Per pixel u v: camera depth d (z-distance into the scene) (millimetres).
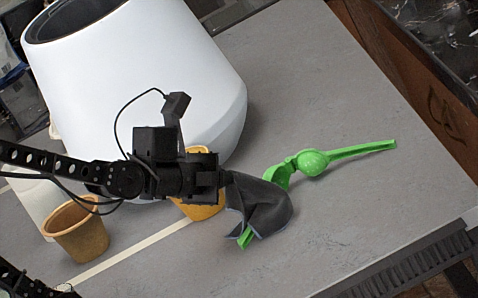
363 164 2325
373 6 3053
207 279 2242
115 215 2632
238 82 2608
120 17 2414
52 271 2553
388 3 2960
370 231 2124
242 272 2207
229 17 3379
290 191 2368
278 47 2976
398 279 2032
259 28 3134
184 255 2354
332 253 2123
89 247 2493
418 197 2143
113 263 2458
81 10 2665
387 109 2460
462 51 2579
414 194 2157
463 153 3084
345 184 2294
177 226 2462
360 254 2080
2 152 1978
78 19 2665
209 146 2509
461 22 2694
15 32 3904
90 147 2513
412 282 2085
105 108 2456
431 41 2685
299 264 2142
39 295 2028
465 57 2551
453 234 2018
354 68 2685
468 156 3035
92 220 2482
